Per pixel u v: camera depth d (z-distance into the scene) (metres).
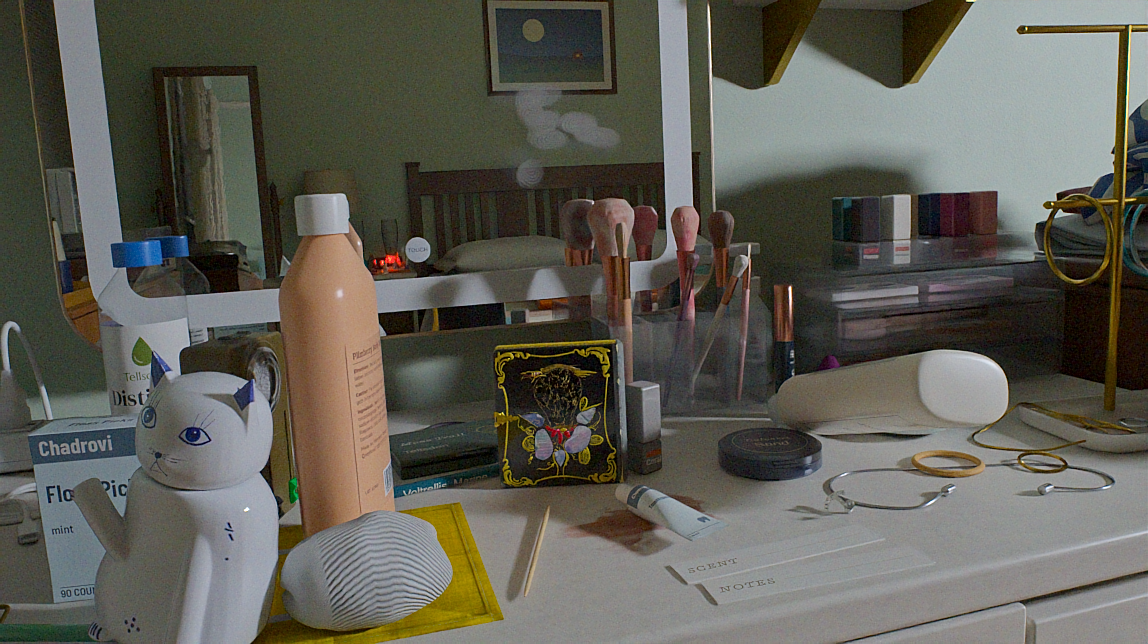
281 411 0.514
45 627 0.362
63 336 0.702
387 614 0.357
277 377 0.499
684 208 0.710
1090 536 0.426
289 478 0.521
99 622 0.342
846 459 0.567
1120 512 0.454
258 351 0.479
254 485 0.348
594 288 0.762
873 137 0.899
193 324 0.669
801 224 0.887
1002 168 0.952
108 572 0.341
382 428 0.451
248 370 0.487
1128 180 0.739
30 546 0.482
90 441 0.401
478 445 0.597
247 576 0.339
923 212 0.767
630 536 0.459
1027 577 0.410
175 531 0.329
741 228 0.868
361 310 0.426
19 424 0.630
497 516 0.497
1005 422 0.631
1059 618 0.420
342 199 0.427
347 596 0.349
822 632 0.379
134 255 0.589
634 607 0.379
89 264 0.642
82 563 0.408
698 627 0.362
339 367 0.411
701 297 0.865
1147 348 0.728
